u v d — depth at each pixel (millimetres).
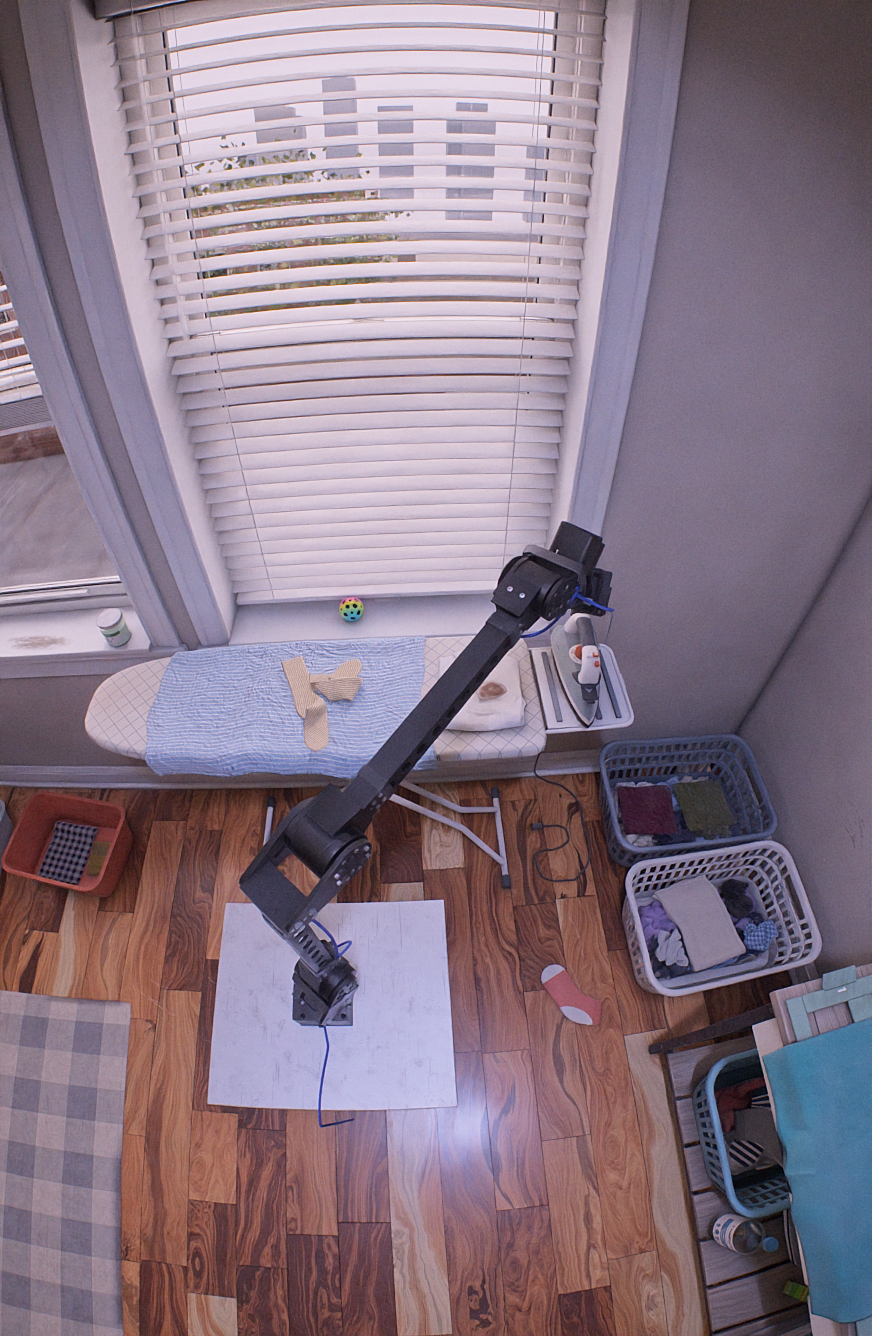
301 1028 903
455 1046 1560
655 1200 1220
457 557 1546
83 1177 1175
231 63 656
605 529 1395
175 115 719
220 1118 1368
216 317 1049
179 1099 1392
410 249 965
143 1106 1361
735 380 1097
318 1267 1093
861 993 845
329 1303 1021
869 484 1303
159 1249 1070
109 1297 937
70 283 836
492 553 1552
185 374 1157
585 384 1116
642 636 1702
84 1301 911
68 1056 1427
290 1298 1021
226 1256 1086
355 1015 924
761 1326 829
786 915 1743
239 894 1871
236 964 975
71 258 789
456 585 1649
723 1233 966
